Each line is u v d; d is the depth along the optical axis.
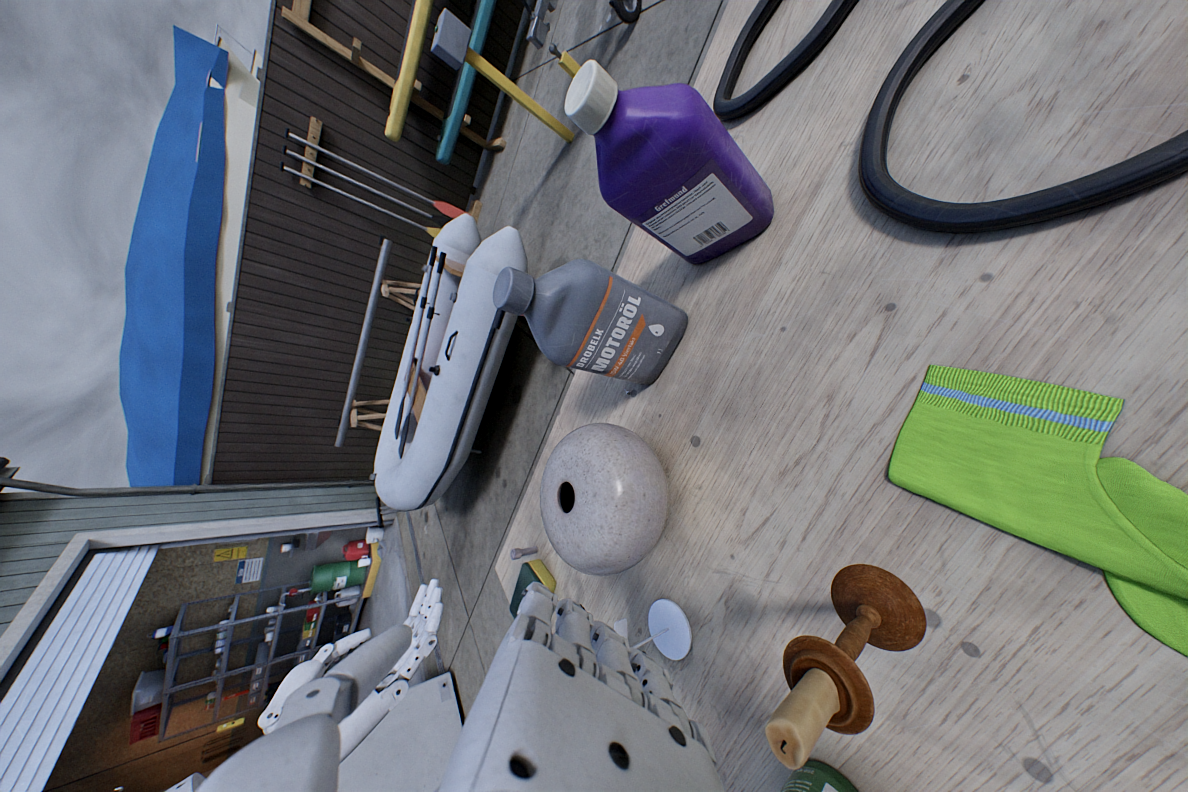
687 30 1.819
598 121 0.258
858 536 0.277
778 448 0.332
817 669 0.169
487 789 0.064
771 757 0.300
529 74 3.384
